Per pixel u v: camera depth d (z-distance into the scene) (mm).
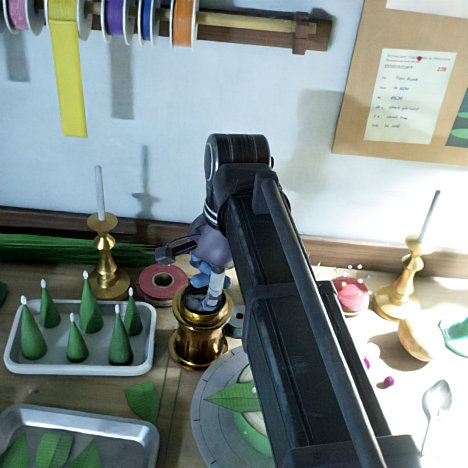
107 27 831
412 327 1043
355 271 1217
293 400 462
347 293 1102
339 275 1206
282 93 993
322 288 548
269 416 505
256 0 897
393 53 927
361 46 923
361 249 1183
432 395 1005
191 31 820
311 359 491
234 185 669
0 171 1132
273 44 925
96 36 948
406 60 933
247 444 850
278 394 471
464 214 1133
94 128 1058
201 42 945
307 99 998
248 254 590
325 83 977
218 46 947
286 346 499
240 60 960
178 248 817
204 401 896
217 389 913
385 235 1177
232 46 946
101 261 1085
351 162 1072
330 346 455
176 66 973
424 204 1123
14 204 1182
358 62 940
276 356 491
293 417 451
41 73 996
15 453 877
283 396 465
